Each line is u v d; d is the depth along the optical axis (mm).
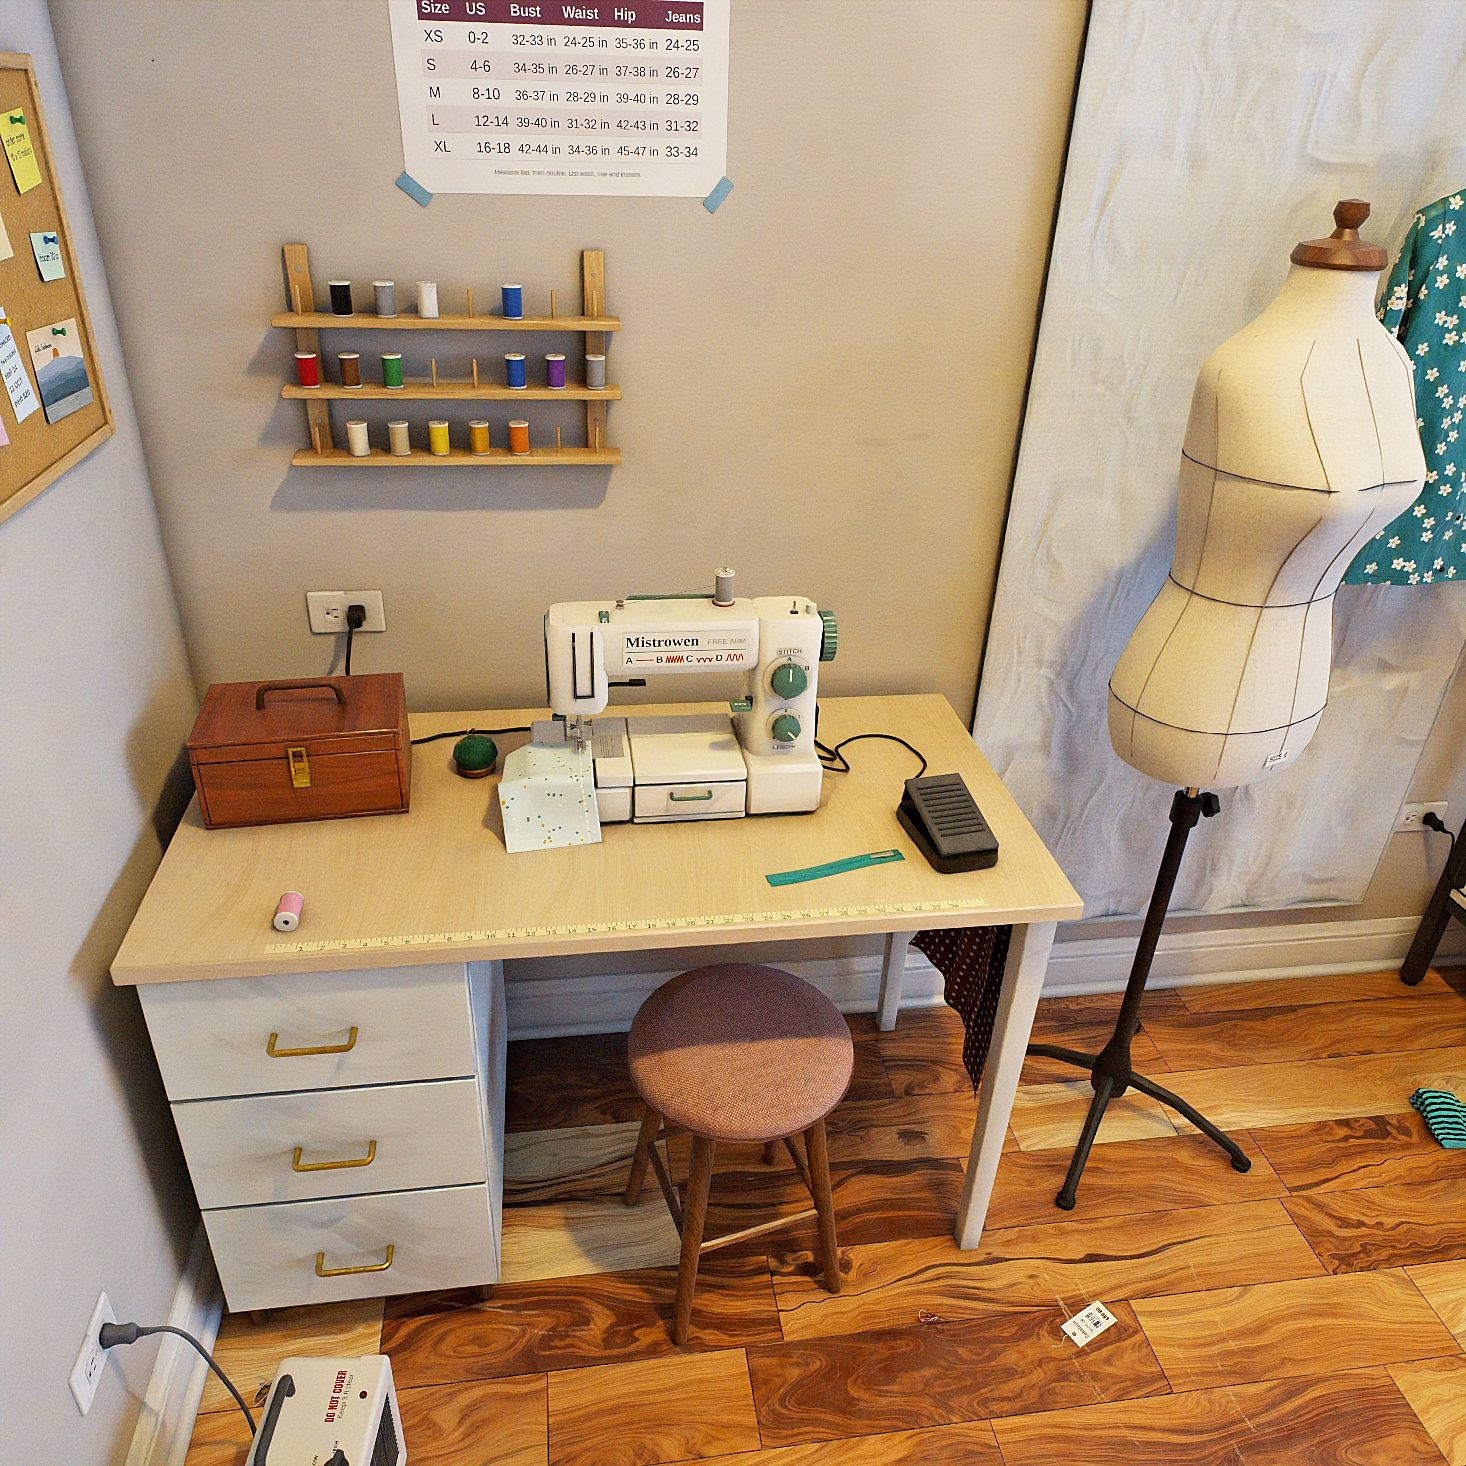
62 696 1326
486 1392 1637
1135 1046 2294
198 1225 1714
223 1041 1392
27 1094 1202
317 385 1573
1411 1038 2344
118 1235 1424
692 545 1821
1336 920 2468
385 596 1786
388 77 1448
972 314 1706
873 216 1617
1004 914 1466
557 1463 1556
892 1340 1729
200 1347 1391
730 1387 1657
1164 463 1846
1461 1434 1637
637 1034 1629
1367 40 1585
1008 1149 2055
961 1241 1861
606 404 1691
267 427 1635
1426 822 2341
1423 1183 2024
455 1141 1536
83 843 1367
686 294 1631
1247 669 1555
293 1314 1729
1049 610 1962
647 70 1486
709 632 1513
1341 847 2341
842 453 1783
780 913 1436
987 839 1534
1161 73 1562
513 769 1576
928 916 1448
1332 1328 1774
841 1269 1831
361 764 1548
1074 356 1740
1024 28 1529
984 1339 1736
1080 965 2399
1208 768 1617
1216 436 1434
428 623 1819
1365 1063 2277
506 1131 2048
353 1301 1751
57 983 1283
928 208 1623
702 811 1598
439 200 1525
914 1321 1758
